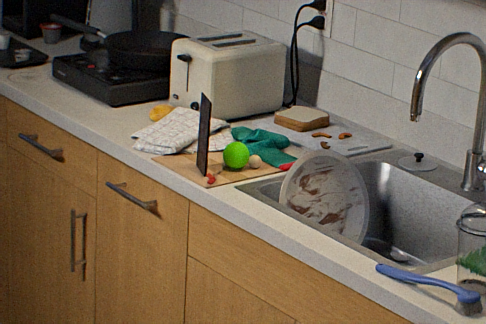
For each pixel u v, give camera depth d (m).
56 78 3.418
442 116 3.107
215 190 2.806
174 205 2.953
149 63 3.345
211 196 2.781
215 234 2.855
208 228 2.870
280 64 3.273
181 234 2.954
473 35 2.773
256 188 2.832
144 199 3.042
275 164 2.959
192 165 2.923
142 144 2.988
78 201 3.274
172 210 2.963
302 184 2.919
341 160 2.975
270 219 2.684
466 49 3.010
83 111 3.219
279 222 2.673
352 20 3.275
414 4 3.105
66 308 3.432
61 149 3.279
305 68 3.425
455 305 2.362
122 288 3.195
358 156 3.090
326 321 2.627
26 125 3.405
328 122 3.243
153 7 3.889
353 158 3.074
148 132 3.022
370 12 3.222
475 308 2.343
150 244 3.060
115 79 3.268
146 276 3.101
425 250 3.008
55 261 3.427
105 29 3.676
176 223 2.961
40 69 3.520
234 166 2.906
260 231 2.676
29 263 3.542
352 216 3.008
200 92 3.167
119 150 3.020
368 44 3.249
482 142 2.909
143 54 3.486
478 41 2.783
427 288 2.442
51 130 3.309
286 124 3.206
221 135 3.067
